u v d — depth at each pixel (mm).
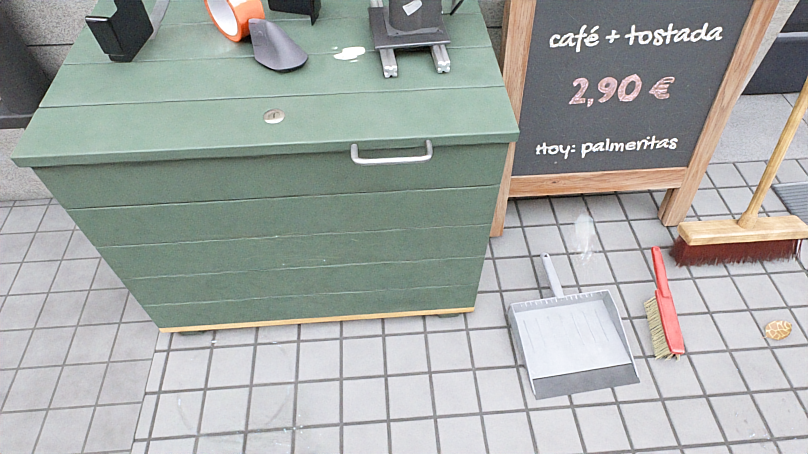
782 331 1229
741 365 1180
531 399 1131
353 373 1167
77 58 882
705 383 1153
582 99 1155
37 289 1300
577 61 1096
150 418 1105
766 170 1193
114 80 844
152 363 1180
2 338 1217
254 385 1152
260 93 824
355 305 1154
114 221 873
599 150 1247
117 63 873
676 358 1191
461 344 1211
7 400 1127
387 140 763
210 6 899
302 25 948
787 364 1182
